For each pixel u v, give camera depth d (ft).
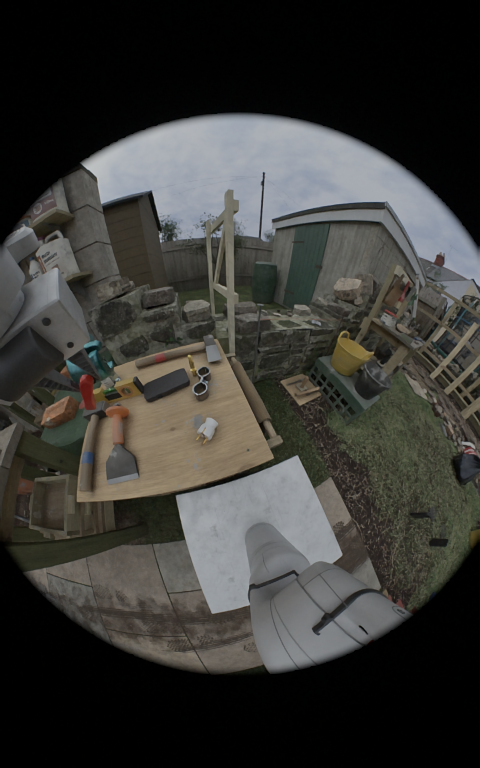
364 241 2.274
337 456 2.436
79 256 0.890
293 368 3.735
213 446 0.982
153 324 1.735
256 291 8.192
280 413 3.097
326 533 0.770
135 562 1.047
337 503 1.832
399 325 1.965
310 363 3.895
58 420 1.112
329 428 2.864
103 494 0.637
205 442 0.938
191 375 1.446
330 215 2.498
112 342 1.603
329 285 4.764
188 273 10.597
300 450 2.573
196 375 1.438
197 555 0.686
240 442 1.009
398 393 3.660
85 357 0.331
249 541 0.645
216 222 1.261
